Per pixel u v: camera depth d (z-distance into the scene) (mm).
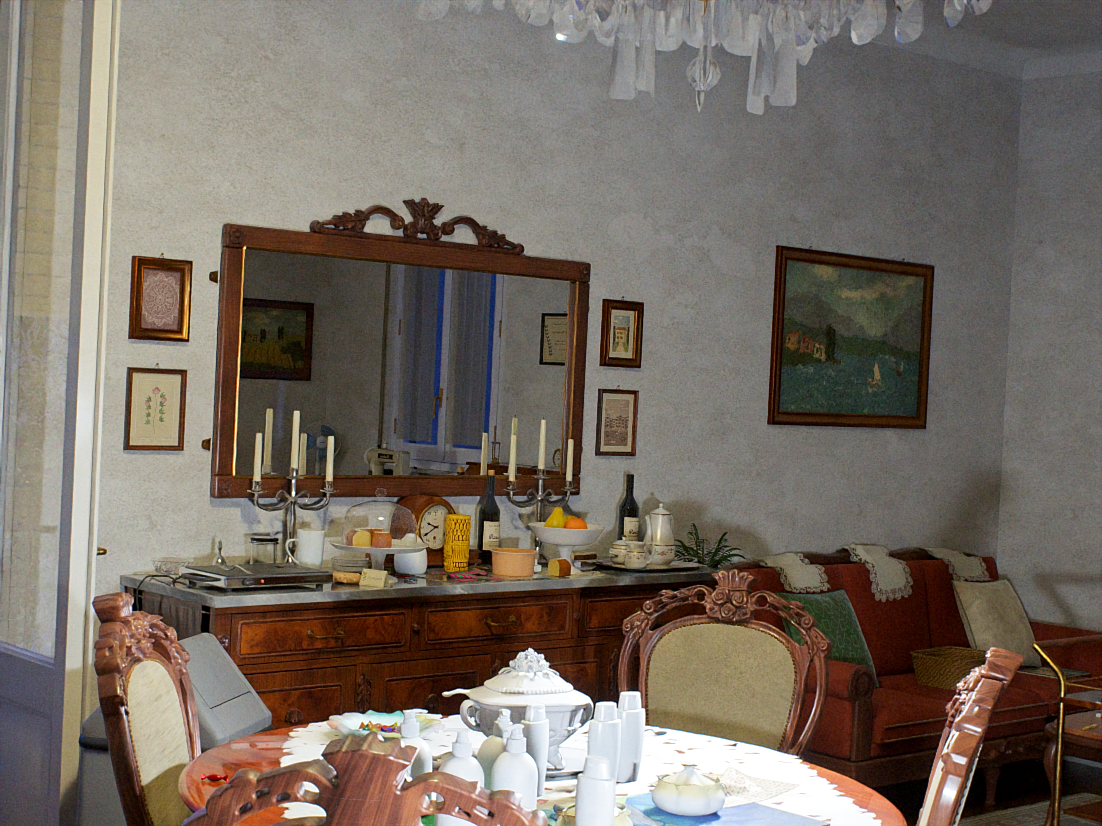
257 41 5384
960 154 7754
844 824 3160
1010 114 7988
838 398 7270
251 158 5388
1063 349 7843
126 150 5112
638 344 6484
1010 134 7995
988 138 7885
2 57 4811
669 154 6570
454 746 2932
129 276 5136
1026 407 7976
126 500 5162
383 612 5169
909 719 6362
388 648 5191
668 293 6599
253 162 5394
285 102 5459
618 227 6415
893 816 3242
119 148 5097
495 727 3120
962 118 7752
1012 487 8020
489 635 5444
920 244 7595
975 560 7619
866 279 7355
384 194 5722
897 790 7013
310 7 5504
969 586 7404
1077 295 7798
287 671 4966
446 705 5340
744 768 3587
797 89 7025
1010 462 8031
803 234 7089
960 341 7816
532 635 5556
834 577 6978
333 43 5566
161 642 3708
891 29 7362
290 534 5420
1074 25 7335
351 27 5608
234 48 5332
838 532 7318
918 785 7122
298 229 5511
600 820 2794
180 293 5233
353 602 5101
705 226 6714
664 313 6590
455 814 2275
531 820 2270
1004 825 6494
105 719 3280
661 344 6587
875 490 7467
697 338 6713
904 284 7524
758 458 6971
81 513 4463
